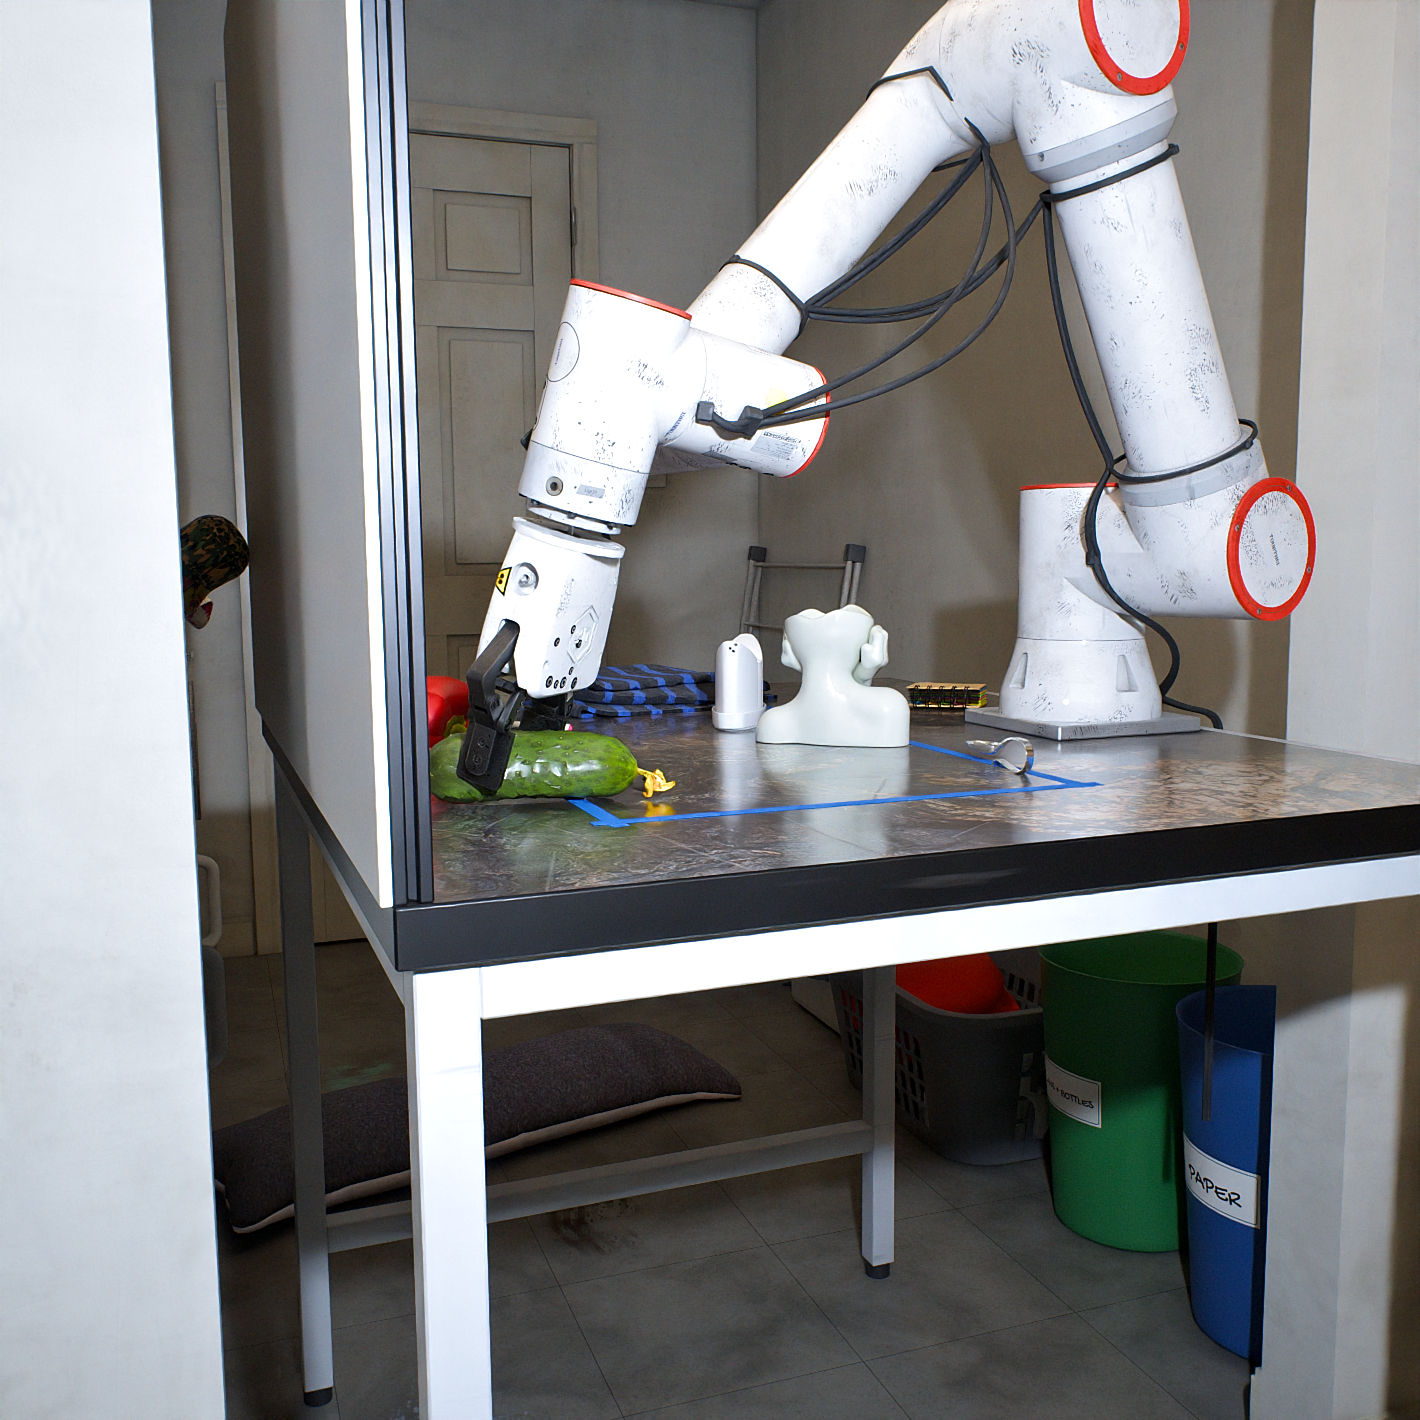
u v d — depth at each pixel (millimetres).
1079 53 966
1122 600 1202
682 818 872
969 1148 2211
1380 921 1354
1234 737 1223
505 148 3452
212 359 3270
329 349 732
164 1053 974
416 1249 714
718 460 930
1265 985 1848
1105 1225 1949
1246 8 1968
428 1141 689
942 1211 2067
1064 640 1252
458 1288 703
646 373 847
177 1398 1002
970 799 931
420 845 662
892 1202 1870
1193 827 835
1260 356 1976
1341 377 1325
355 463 659
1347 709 1338
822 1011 2861
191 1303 999
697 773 1051
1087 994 1908
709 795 956
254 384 1284
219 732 3364
